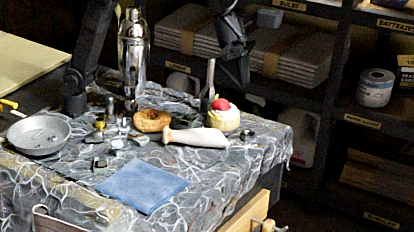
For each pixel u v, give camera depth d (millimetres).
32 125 1709
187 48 3001
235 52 1391
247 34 1426
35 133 1695
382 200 2751
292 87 2732
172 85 3221
